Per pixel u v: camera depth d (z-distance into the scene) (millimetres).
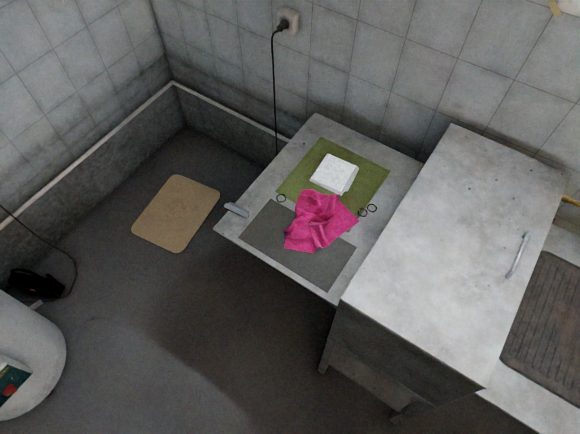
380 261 1265
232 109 2504
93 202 2580
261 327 2217
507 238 1304
